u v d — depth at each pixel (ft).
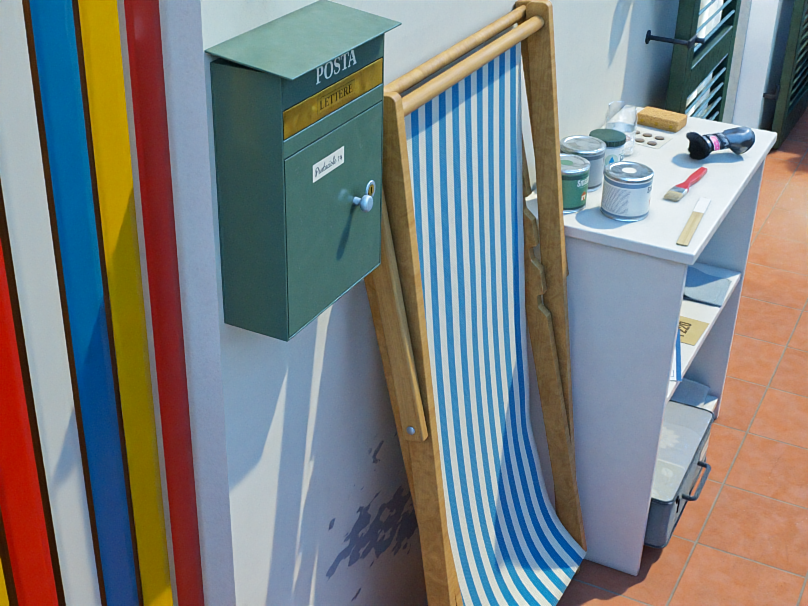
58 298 4.167
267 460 5.609
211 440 5.256
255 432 5.437
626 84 9.595
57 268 4.995
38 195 3.947
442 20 6.155
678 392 10.212
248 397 5.299
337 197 4.917
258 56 4.382
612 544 8.562
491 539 7.439
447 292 6.517
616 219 7.661
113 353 5.288
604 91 9.087
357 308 6.088
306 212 4.712
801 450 9.997
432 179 6.111
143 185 4.465
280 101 4.340
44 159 4.753
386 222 5.574
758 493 9.473
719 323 9.960
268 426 5.535
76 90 3.995
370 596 7.256
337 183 4.887
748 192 9.355
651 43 9.983
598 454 8.278
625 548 8.522
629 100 9.795
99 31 4.033
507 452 7.624
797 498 9.426
